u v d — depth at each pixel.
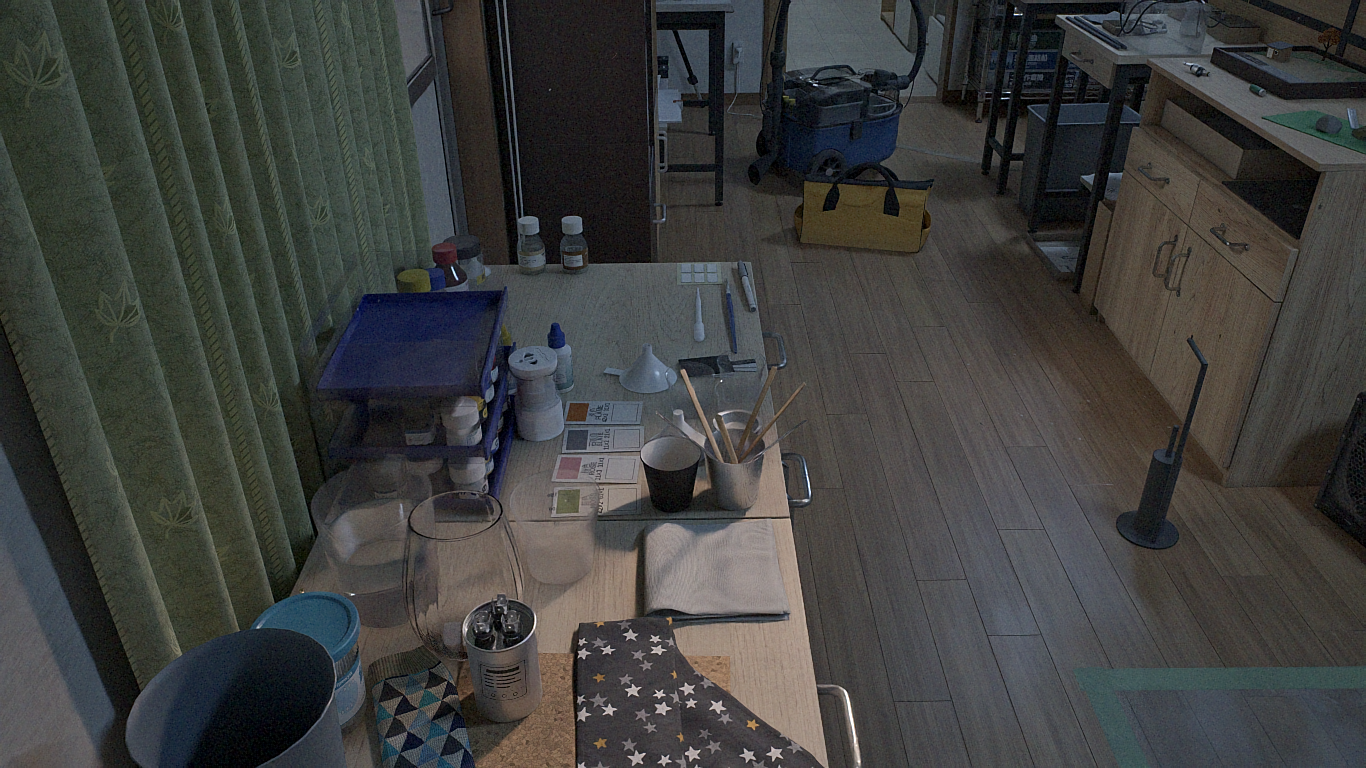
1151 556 2.066
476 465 0.949
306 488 0.992
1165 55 2.721
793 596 0.863
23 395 0.646
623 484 1.001
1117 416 2.512
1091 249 2.951
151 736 0.598
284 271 0.933
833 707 1.740
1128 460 2.353
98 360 0.671
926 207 3.719
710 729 0.736
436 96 2.150
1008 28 3.725
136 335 0.670
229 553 0.827
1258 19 2.856
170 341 0.728
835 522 2.168
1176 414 2.515
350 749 0.732
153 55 0.679
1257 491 2.248
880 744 1.674
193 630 0.794
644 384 1.147
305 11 0.975
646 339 1.256
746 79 4.818
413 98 1.937
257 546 0.832
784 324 2.944
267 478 0.857
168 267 0.703
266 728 0.673
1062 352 2.789
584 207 2.405
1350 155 1.915
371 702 0.768
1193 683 1.778
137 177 0.669
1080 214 3.575
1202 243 2.305
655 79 3.446
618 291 1.372
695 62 4.775
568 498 0.980
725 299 1.349
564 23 2.190
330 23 1.037
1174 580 2.005
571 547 0.854
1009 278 3.196
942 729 1.699
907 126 4.563
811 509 2.207
